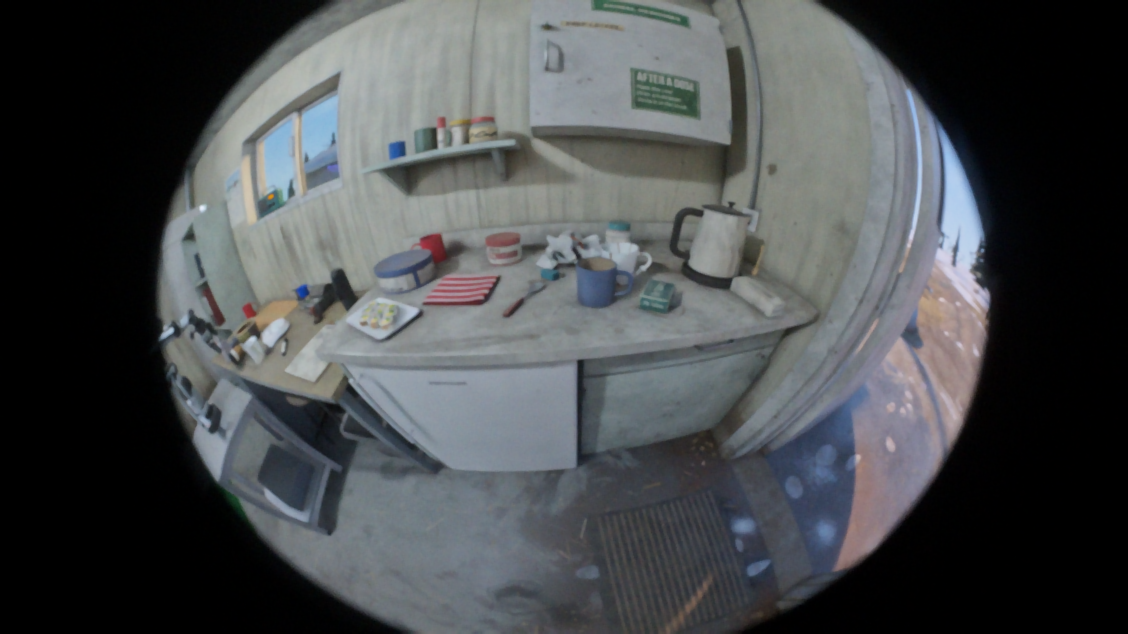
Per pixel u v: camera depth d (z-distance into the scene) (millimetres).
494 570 443
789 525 435
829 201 416
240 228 549
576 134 698
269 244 684
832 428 834
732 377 721
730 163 786
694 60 409
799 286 587
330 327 674
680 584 339
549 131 620
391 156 574
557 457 796
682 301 556
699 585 308
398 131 614
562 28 344
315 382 446
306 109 458
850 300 391
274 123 378
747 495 677
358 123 543
